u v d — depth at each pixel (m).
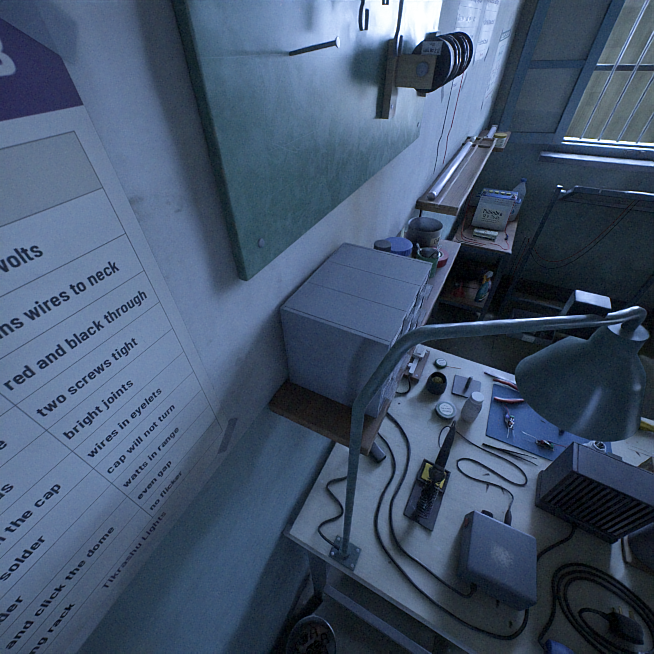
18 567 0.229
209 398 0.358
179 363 0.301
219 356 0.351
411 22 0.504
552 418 0.462
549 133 1.956
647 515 0.650
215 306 0.321
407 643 1.062
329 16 0.324
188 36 0.211
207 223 0.280
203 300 0.304
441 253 0.768
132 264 0.230
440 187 1.007
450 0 0.674
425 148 0.867
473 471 0.855
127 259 0.226
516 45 1.852
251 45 0.251
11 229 0.168
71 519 0.253
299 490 0.801
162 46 0.207
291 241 0.387
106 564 0.300
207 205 0.274
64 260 0.193
